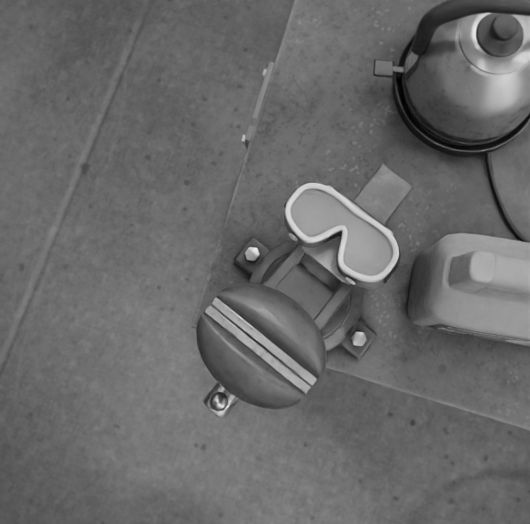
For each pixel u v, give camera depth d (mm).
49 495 1738
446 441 1745
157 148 1874
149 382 1778
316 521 1720
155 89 1900
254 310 724
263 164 954
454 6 743
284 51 979
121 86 1902
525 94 835
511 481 1728
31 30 1931
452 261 725
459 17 752
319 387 1770
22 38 1928
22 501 1737
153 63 1912
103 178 1863
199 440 1754
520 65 801
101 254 1831
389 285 926
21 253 1834
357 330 902
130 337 1796
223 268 933
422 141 951
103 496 1736
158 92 1898
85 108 1894
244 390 722
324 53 978
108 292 1815
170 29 1926
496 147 930
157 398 1771
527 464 1734
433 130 924
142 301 1810
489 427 1749
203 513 1726
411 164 951
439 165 951
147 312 1806
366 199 837
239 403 1767
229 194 1851
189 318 1802
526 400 901
